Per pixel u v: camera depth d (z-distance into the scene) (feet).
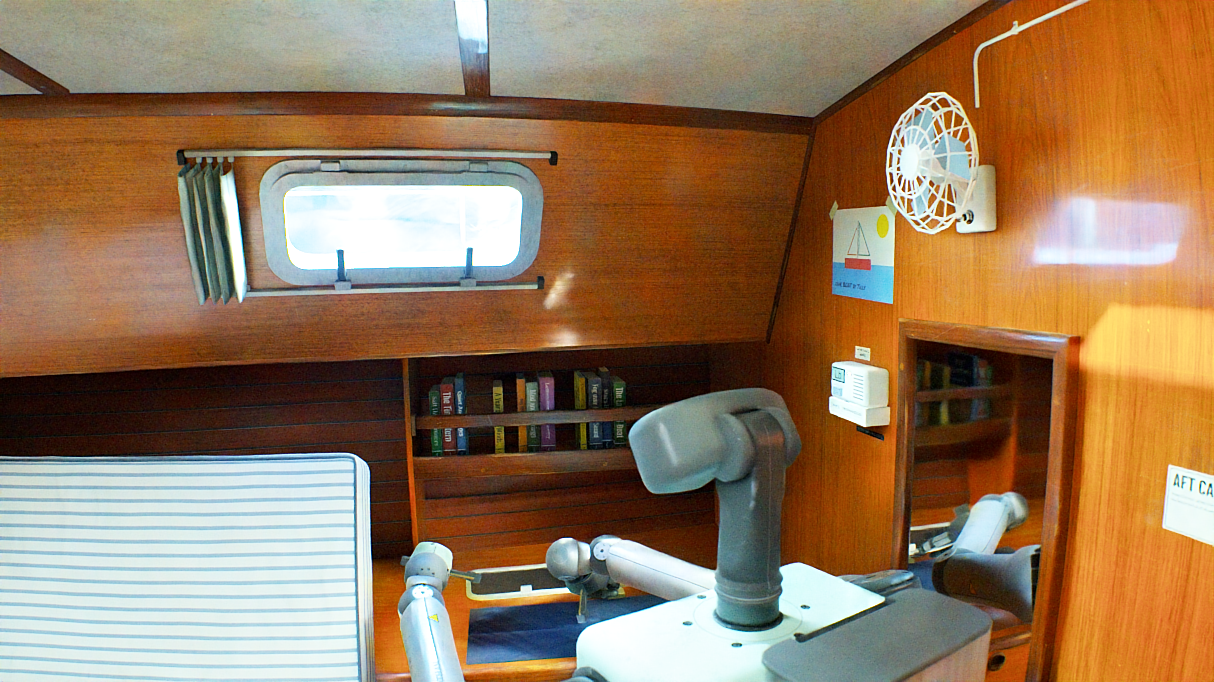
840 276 4.107
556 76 3.483
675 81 3.630
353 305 4.188
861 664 1.613
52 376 5.086
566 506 6.341
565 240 4.355
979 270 2.854
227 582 3.401
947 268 3.078
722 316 5.051
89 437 5.140
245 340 4.100
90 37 2.456
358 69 3.195
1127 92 2.019
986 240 2.799
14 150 2.991
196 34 2.604
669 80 3.611
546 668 3.911
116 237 3.459
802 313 4.662
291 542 3.521
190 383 5.466
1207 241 1.768
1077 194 2.282
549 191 4.141
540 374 5.771
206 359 4.064
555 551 4.169
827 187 4.232
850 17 2.858
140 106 3.162
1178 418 1.885
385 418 5.947
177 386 5.428
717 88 3.760
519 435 5.598
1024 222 2.565
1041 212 2.469
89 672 3.118
